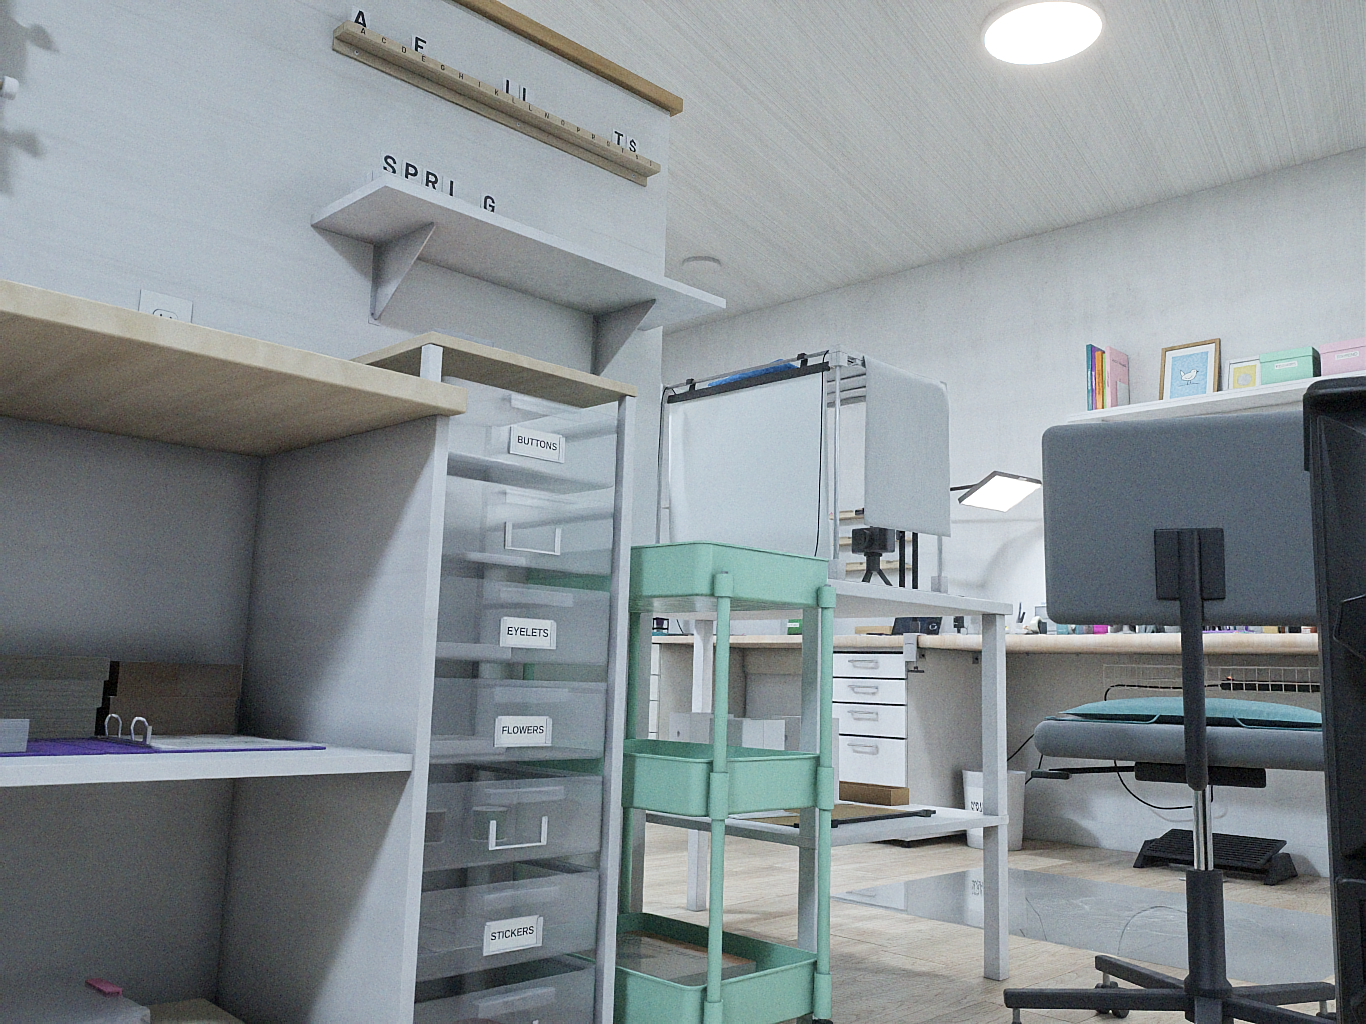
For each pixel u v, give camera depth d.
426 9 1.944
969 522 4.824
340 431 1.457
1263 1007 1.715
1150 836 4.130
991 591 4.711
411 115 1.905
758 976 1.652
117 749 1.187
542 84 2.113
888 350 5.234
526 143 2.075
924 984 2.229
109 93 1.562
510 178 2.042
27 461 1.443
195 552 1.583
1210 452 1.621
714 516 2.319
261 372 1.176
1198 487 1.625
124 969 1.475
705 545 1.653
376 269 1.833
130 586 1.519
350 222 1.741
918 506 2.241
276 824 1.491
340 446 1.496
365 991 1.295
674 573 1.680
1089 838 4.286
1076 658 4.418
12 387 1.274
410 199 1.650
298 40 1.770
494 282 1.989
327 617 1.464
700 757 2.002
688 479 2.379
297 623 1.519
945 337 5.024
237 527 1.628
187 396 1.291
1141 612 1.647
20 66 1.485
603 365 2.130
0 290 0.997
